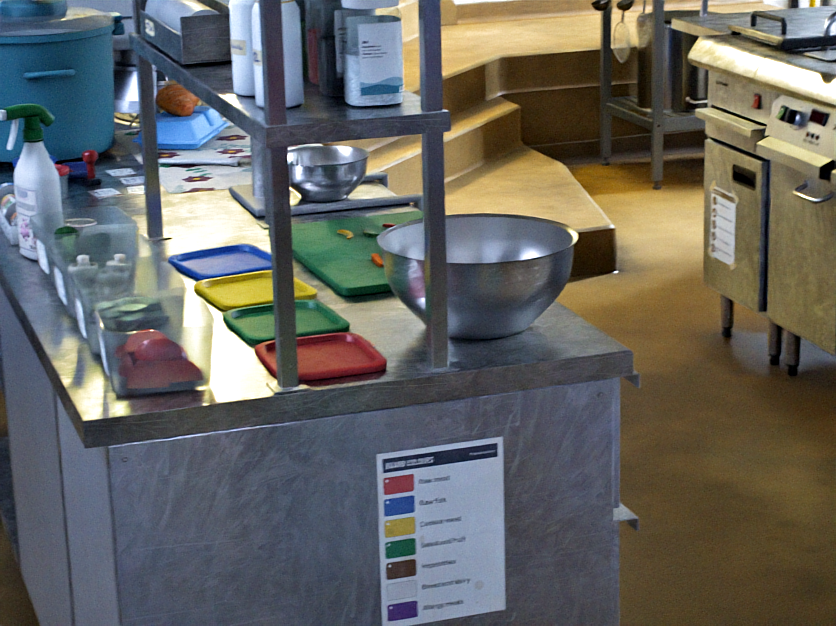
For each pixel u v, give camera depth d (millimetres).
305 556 2794
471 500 2853
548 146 8282
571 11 9128
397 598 2856
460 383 2800
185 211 3777
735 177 5635
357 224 3580
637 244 7016
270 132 2626
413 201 3792
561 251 2882
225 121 4508
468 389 2807
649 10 9235
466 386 2805
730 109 5647
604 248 6639
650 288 6467
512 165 7575
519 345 2907
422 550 2849
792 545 4430
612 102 8217
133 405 2691
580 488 2908
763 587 4219
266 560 2776
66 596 3298
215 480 2719
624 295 6396
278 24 2598
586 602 2962
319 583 2812
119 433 2657
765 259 5956
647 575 4294
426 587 2867
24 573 3930
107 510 2724
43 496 3454
